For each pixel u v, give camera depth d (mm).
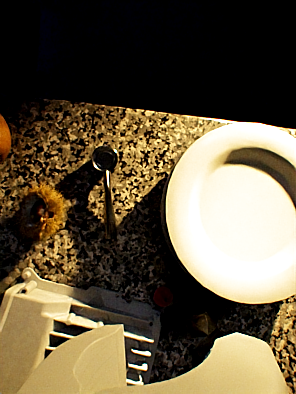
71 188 324
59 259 312
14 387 256
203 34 1437
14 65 1295
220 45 1441
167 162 341
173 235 276
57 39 1341
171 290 322
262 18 1486
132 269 320
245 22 1473
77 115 336
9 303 262
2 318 259
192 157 289
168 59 1396
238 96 1415
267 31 1481
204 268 277
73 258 314
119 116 342
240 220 300
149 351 283
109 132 338
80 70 1335
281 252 300
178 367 312
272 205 306
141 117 345
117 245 322
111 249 320
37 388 91
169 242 283
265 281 285
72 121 334
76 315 292
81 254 316
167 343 314
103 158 328
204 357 292
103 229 322
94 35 1366
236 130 298
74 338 129
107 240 321
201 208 296
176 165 285
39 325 263
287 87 1454
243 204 302
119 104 1336
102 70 1348
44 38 1334
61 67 1326
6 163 319
